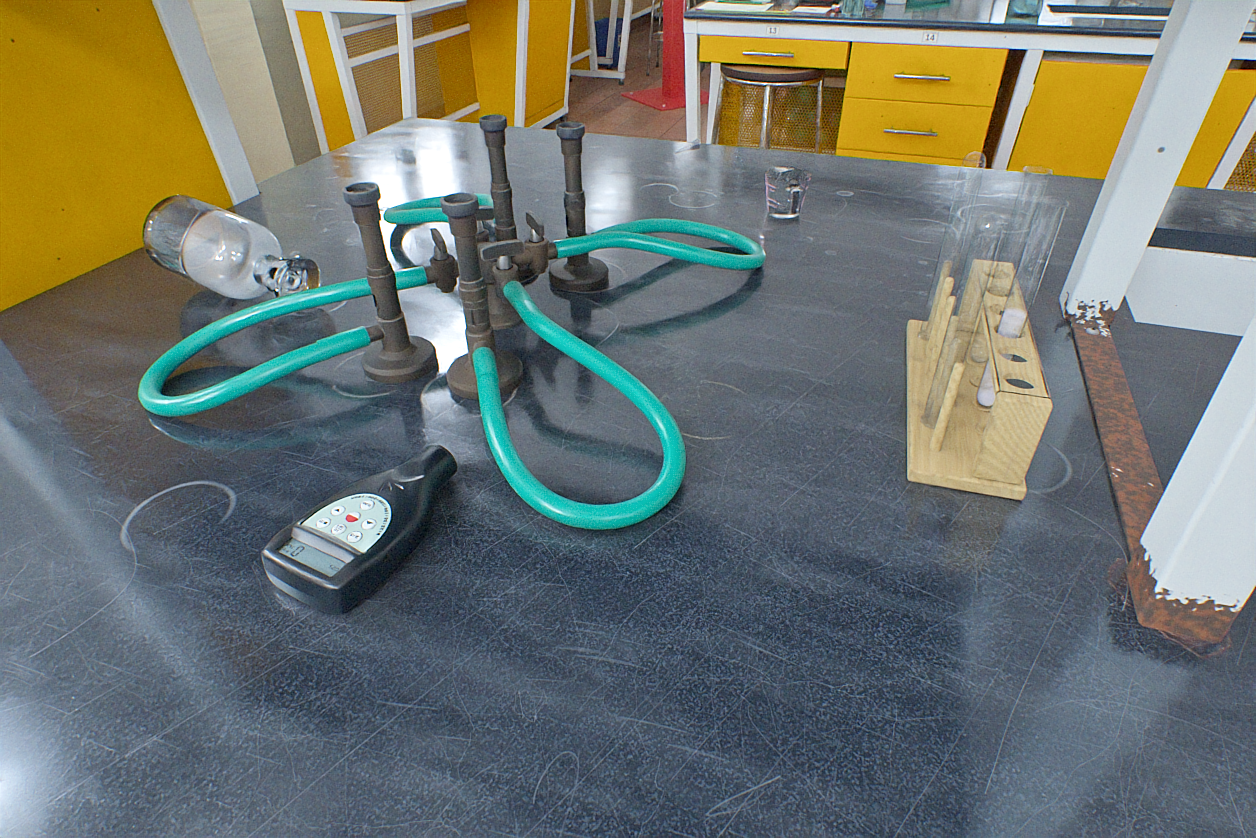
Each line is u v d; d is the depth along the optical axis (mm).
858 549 430
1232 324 839
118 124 765
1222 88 1900
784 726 341
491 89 3731
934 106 2133
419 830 305
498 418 480
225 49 2625
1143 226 583
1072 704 348
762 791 317
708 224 840
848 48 2142
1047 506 457
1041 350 608
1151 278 843
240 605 403
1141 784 317
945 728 339
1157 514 385
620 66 4946
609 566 422
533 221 629
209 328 601
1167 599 372
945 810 309
